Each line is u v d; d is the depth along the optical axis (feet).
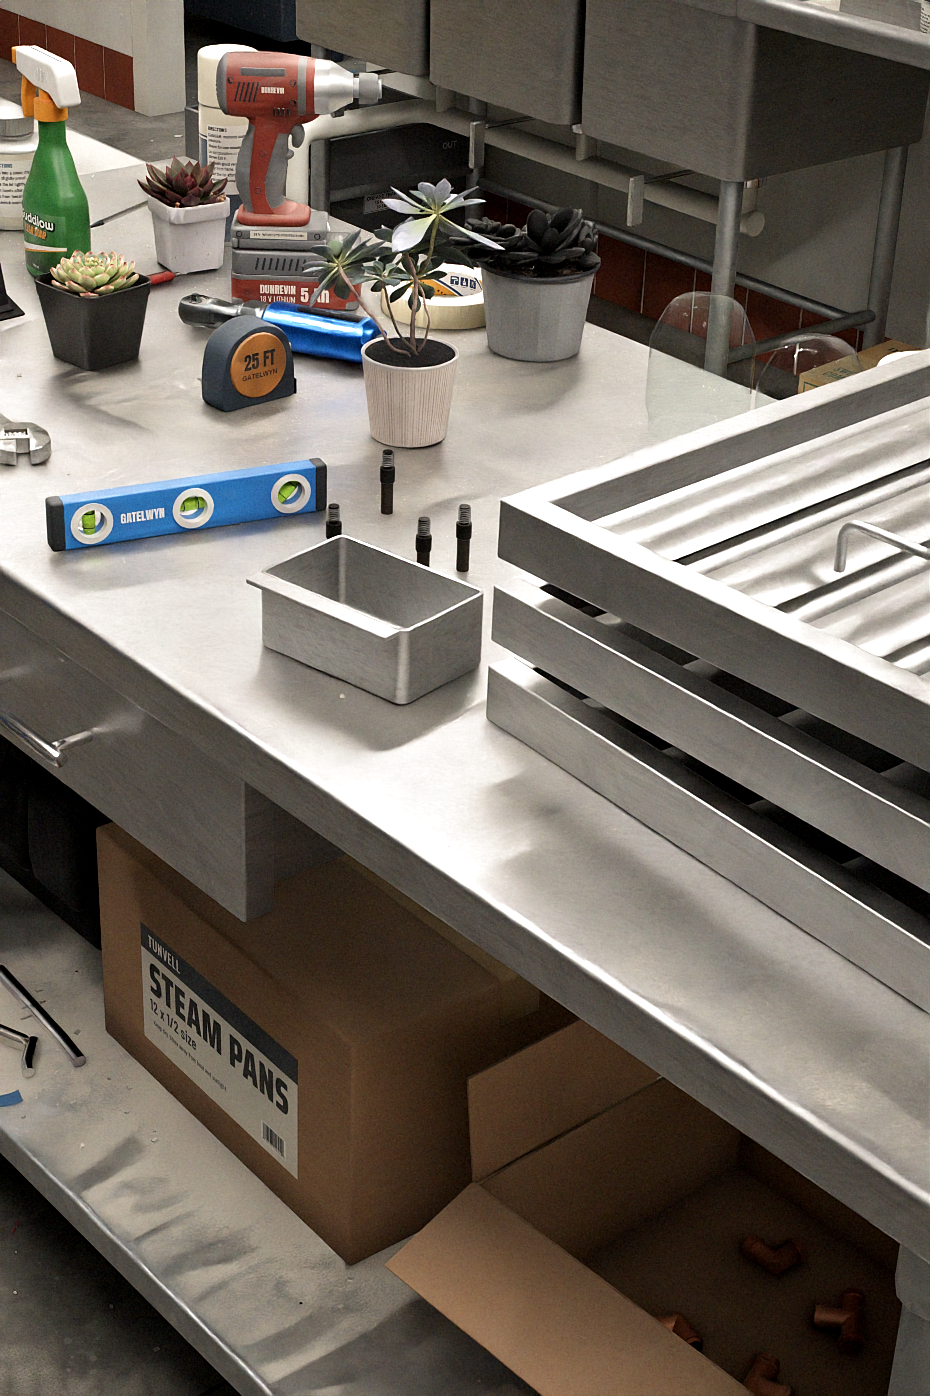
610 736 4.939
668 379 7.201
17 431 6.556
